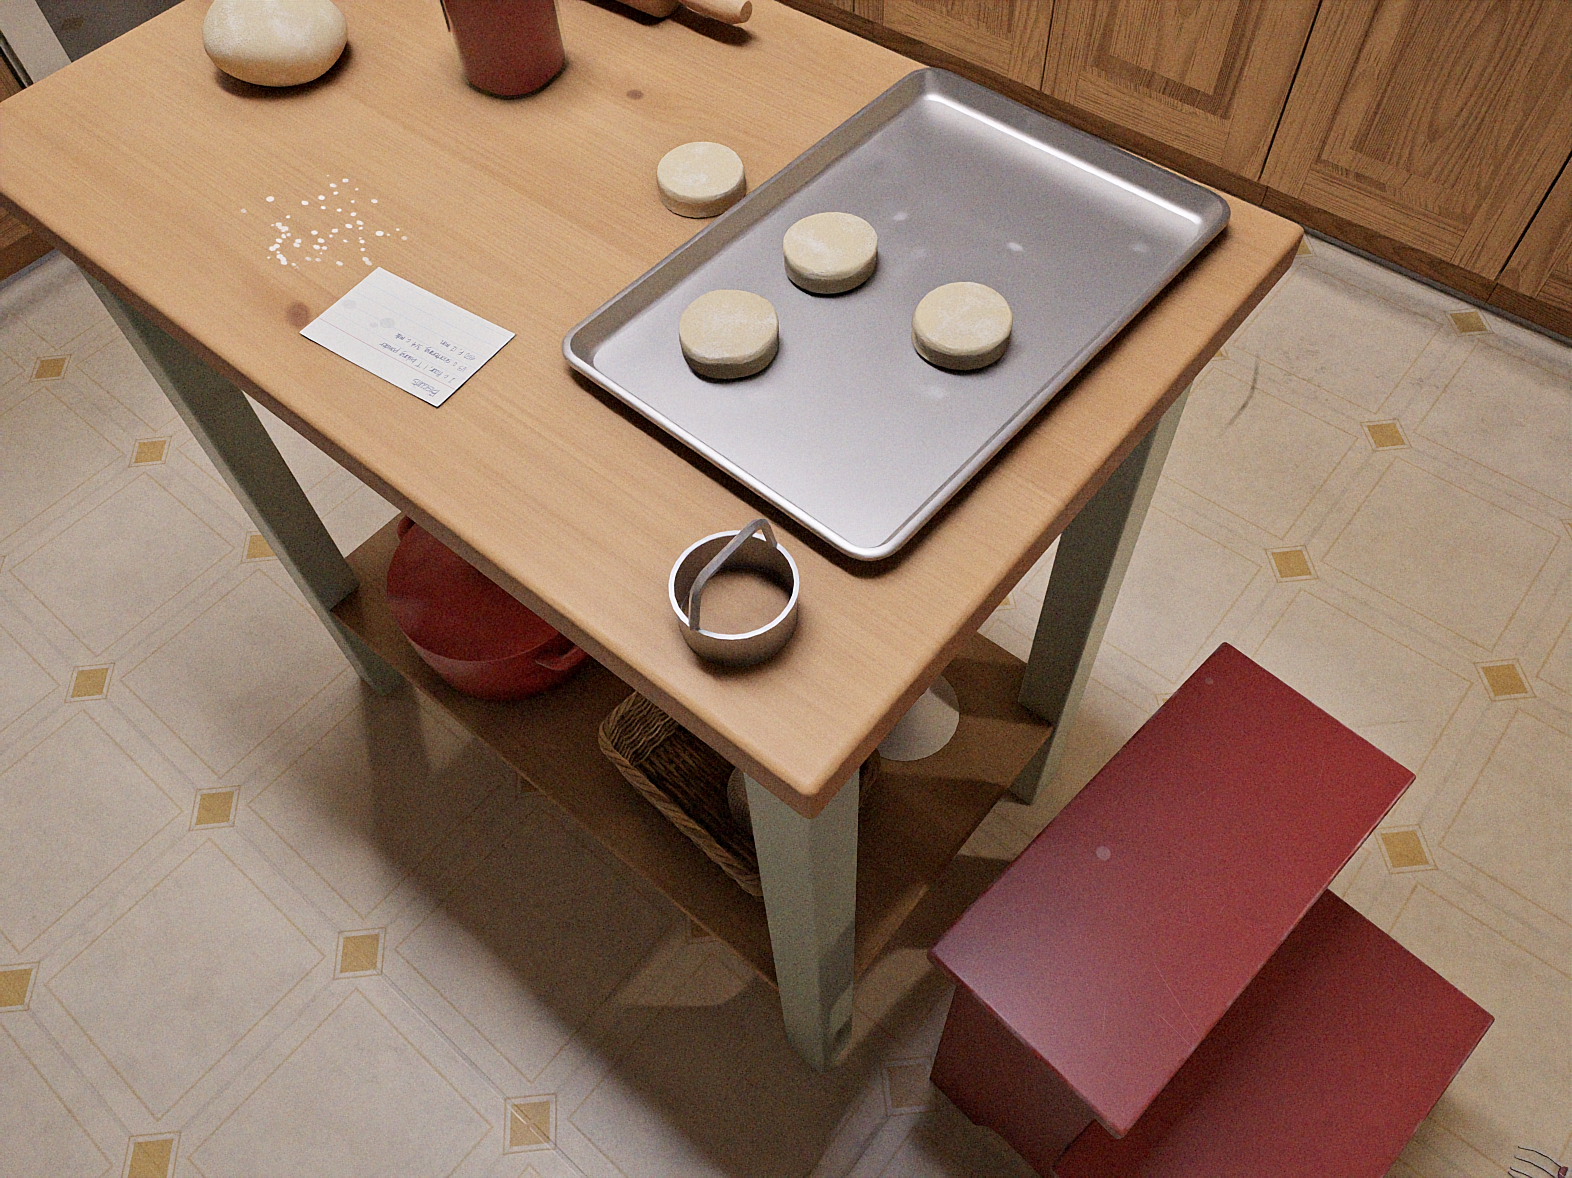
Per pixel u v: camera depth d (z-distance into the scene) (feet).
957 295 2.495
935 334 2.438
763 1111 4.413
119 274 2.782
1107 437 2.362
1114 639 5.432
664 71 3.105
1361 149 6.073
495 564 2.287
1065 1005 2.979
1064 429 2.379
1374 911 4.699
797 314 2.587
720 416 2.437
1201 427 6.081
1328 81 5.947
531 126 3.006
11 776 5.335
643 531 2.294
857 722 2.047
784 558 2.133
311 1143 4.432
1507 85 5.428
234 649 5.645
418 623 4.313
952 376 2.465
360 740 5.345
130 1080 4.589
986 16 7.037
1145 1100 2.850
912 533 2.190
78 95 3.180
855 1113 4.394
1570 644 5.298
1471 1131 4.256
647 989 4.679
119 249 2.827
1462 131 5.690
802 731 2.043
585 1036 4.593
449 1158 4.380
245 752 5.342
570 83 3.098
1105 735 5.173
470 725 4.532
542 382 2.522
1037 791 4.902
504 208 2.838
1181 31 6.283
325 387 2.546
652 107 3.024
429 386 2.526
